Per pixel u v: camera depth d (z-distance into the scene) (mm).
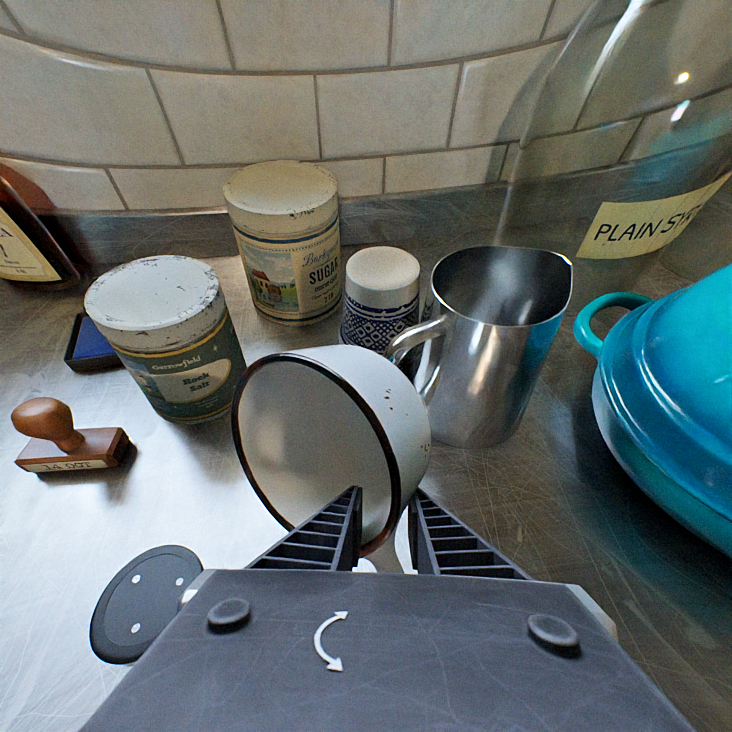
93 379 411
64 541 314
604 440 365
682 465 282
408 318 359
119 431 348
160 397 349
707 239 553
